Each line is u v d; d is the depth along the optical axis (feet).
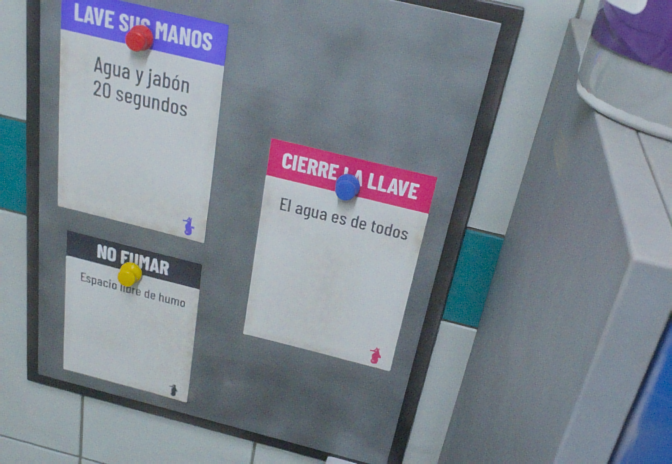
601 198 1.203
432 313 2.600
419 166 2.395
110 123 2.523
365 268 2.570
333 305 2.649
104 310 2.831
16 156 2.680
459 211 2.436
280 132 2.433
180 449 3.087
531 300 1.632
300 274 2.623
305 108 2.386
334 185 2.469
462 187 2.403
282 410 2.871
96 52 2.433
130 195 2.618
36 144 2.613
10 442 3.239
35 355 2.986
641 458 1.066
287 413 2.873
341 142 2.410
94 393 3.009
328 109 2.374
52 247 2.764
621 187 1.137
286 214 2.541
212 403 2.918
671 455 1.055
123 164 2.575
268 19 2.296
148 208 2.625
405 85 2.302
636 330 0.990
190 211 2.600
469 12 2.191
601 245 1.127
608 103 1.399
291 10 2.273
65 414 3.122
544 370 1.317
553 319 1.347
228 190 2.547
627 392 1.029
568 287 1.287
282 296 2.670
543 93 2.274
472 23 2.196
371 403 2.786
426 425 2.825
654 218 1.060
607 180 1.192
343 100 2.354
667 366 1.003
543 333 1.407
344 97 2.350
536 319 1.516
